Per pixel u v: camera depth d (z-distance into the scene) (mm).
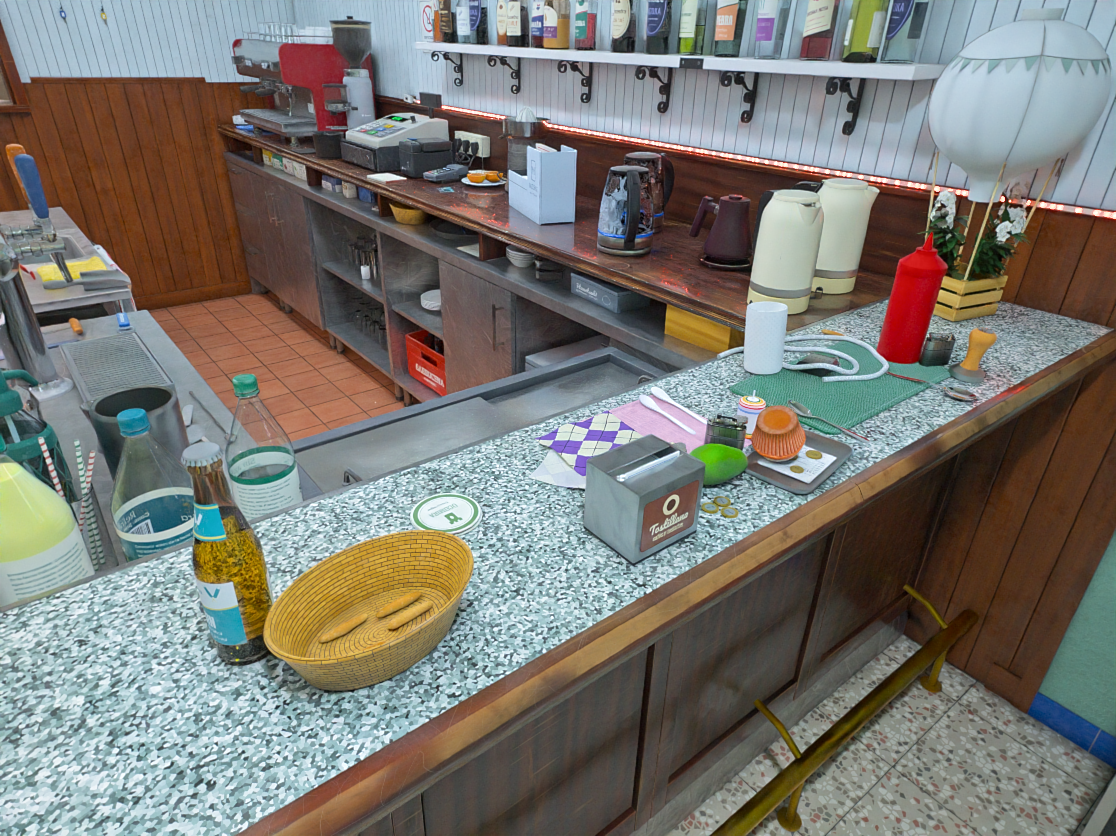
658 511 832
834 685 1985
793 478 1013
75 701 667
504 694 679
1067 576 1788
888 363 1374
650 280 1843
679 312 1876
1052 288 1637
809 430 1144
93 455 1022
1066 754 1859
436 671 701
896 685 1771
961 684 2044
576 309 2101
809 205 1547
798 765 1568
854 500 996
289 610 703
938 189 1750
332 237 3773
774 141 2081
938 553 2037
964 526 1955
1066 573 1788
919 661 1837
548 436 1108
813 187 1732
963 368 1318
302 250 3843
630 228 1942
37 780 600
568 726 1199
